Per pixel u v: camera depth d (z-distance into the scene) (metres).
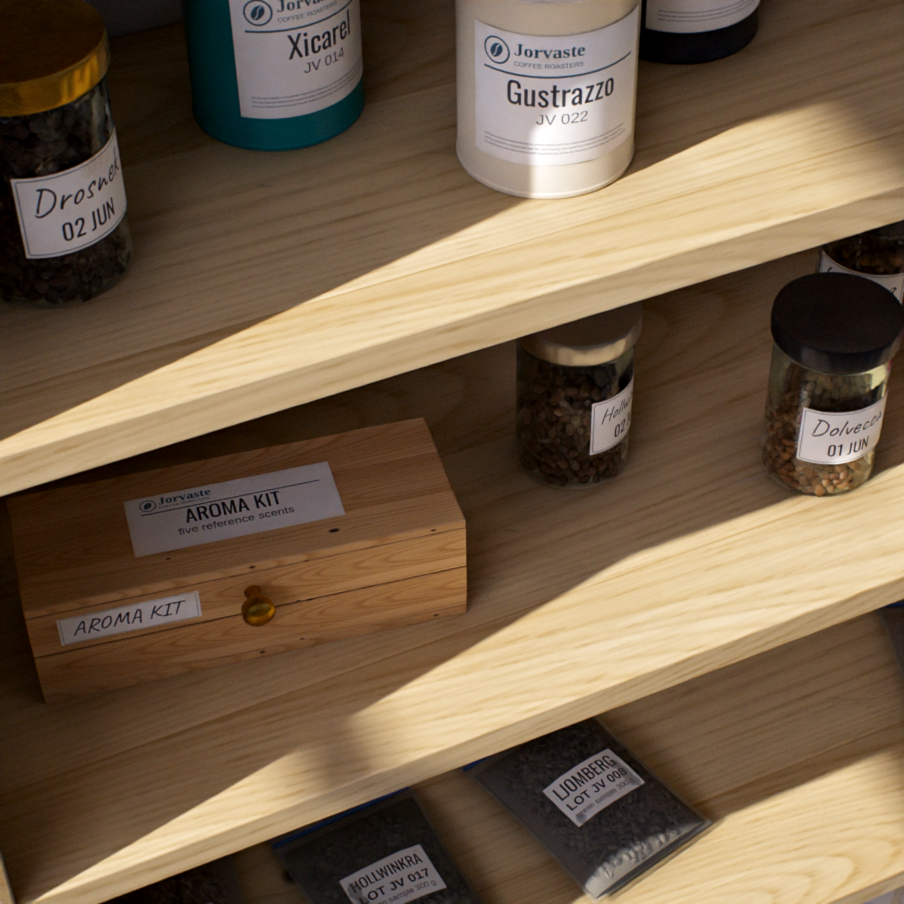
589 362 1.217
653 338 1.418
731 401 1.365
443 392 1.376
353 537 1.150
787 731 1.602
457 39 0.977
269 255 0.964
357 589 1.175
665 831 1.503
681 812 1.519
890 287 1.351
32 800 1.112
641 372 1.389
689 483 1.303
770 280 1.468
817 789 1.558
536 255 0.961
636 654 1.189
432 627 1.208
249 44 0.989
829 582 1.233
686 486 1.300
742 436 1.337
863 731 1.601
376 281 0.947
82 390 0.888
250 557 1.139
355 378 0.920
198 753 1.136
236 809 1.105
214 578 1.134
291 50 0.993
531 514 1.282
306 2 0.979
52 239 0.903
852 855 1.510
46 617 1.116
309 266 0.957
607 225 0.979
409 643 1.198
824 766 1.575
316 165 1.022
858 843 1.518
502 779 1.545
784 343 1.222
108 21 1.117
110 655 1.152
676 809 1.518
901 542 1.259
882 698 1.628
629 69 0.971
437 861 1.479
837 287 1.248
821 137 1.037
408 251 0.965
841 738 1.596
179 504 1.173
